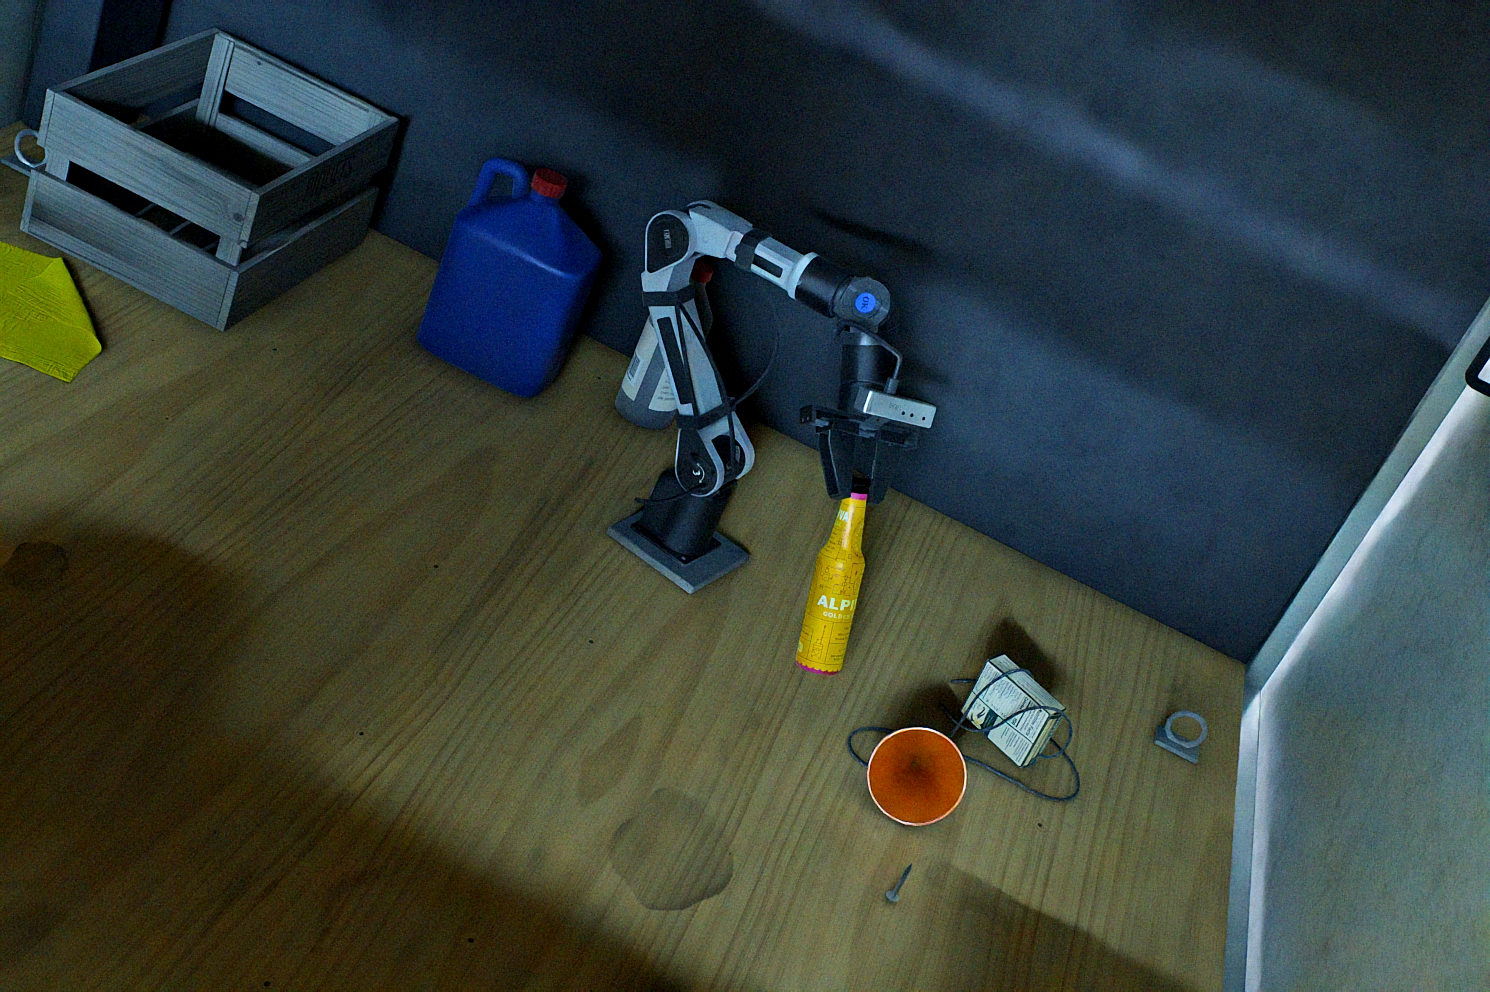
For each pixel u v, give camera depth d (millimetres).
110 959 1516
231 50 2614
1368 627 2358
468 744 1897
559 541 2263
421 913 1685
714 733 2067
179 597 1914
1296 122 2335
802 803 2025
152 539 1973
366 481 2211
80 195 2331
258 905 1621
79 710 1730
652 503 2303
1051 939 1996
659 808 1928
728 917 1833
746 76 2501
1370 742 2129
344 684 1900
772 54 2478
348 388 2365
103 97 2397
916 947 1903
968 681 2351
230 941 1578
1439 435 2472
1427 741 1949
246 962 1566
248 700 1827
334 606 1997
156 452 2101
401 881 1708
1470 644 1966
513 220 2414
